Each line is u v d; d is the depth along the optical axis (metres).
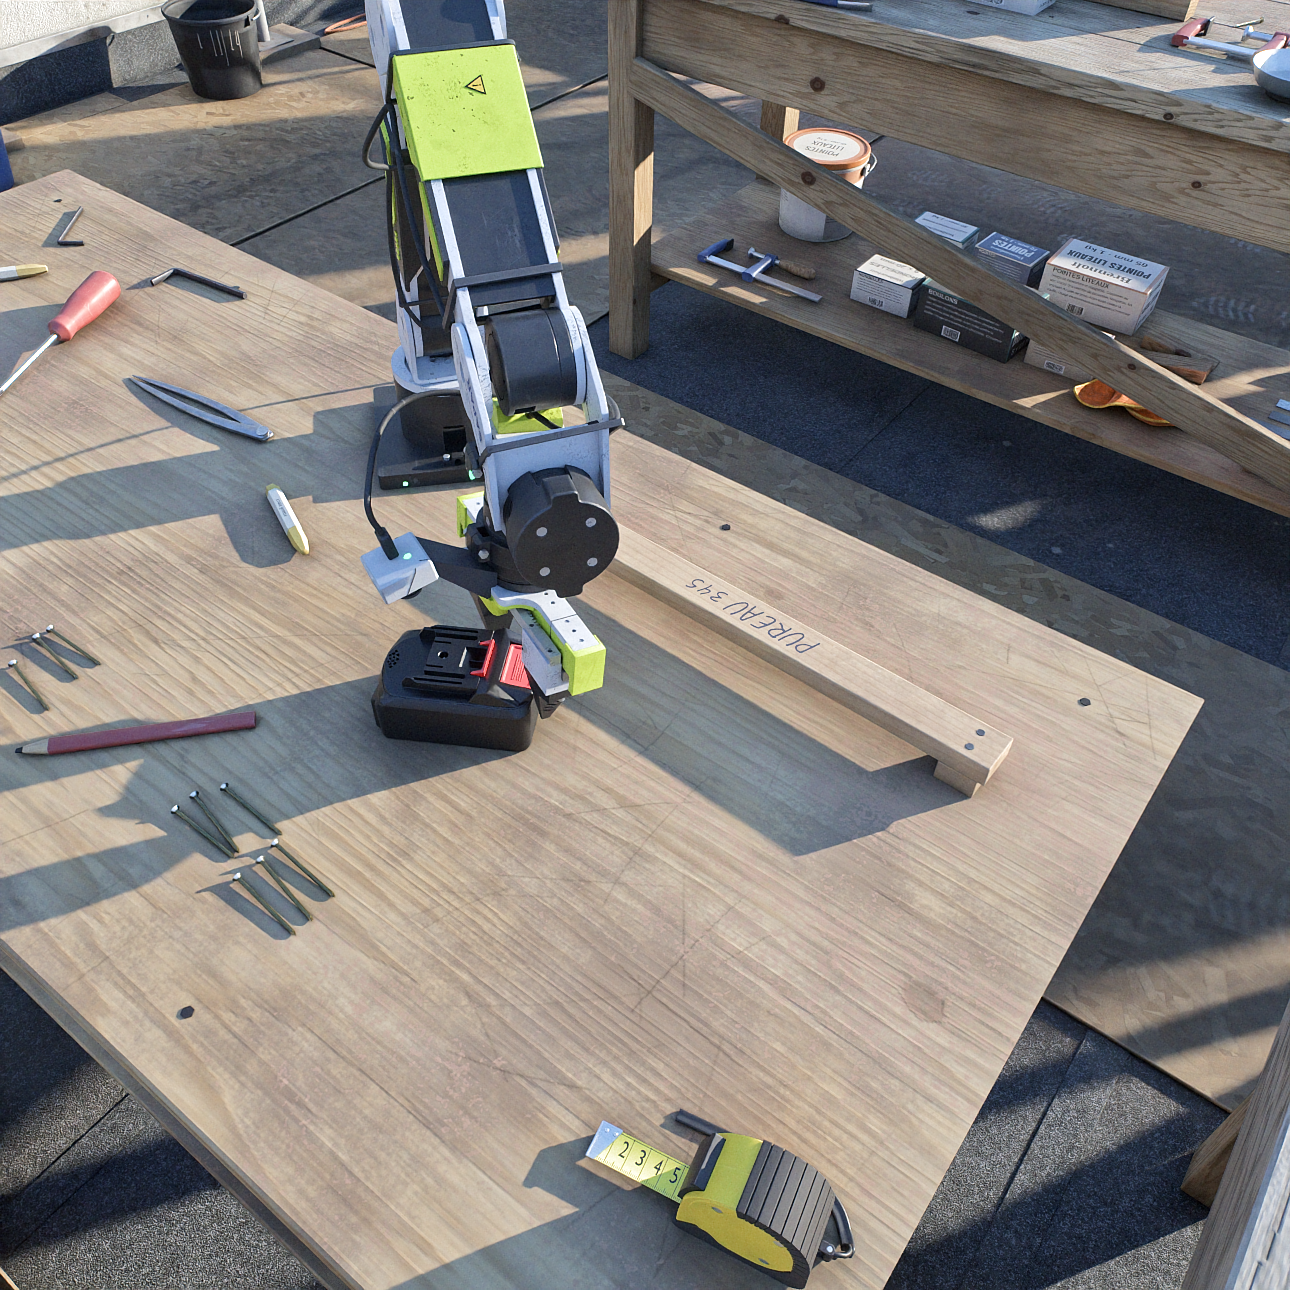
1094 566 2.242
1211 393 2.280
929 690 0.856
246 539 0.959
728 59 2.144
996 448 2.509
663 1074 0.647
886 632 0.899
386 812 0.768
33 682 0.843
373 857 0.743
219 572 0.930
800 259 2.635
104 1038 0.656
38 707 0.826
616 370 2.694
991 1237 1.381
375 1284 0.570
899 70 1.960
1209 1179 1.380
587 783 0.789
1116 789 0.795
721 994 0.682
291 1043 0.655
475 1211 0.595
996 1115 1.486
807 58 2.048
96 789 0.777
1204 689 2.006
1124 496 2.399
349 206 3.229
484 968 0.690
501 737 0.794
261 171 3.373
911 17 1.914
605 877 0.736
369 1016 0.667
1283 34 1.815
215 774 0.787
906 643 0.891
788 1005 0.678
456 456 1.009
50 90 3.649
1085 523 2.334
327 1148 0.615
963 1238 1.382
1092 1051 1.547
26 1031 1.537
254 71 3.735
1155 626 2.114
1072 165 1.875
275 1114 0.627
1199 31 1.866
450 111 0.642
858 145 2.630
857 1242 0.588
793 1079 0.647
